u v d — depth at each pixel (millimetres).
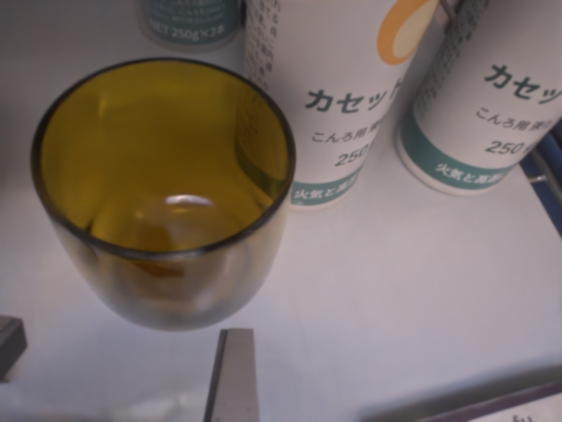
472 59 188
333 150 184
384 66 150
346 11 130
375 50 142
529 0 159
